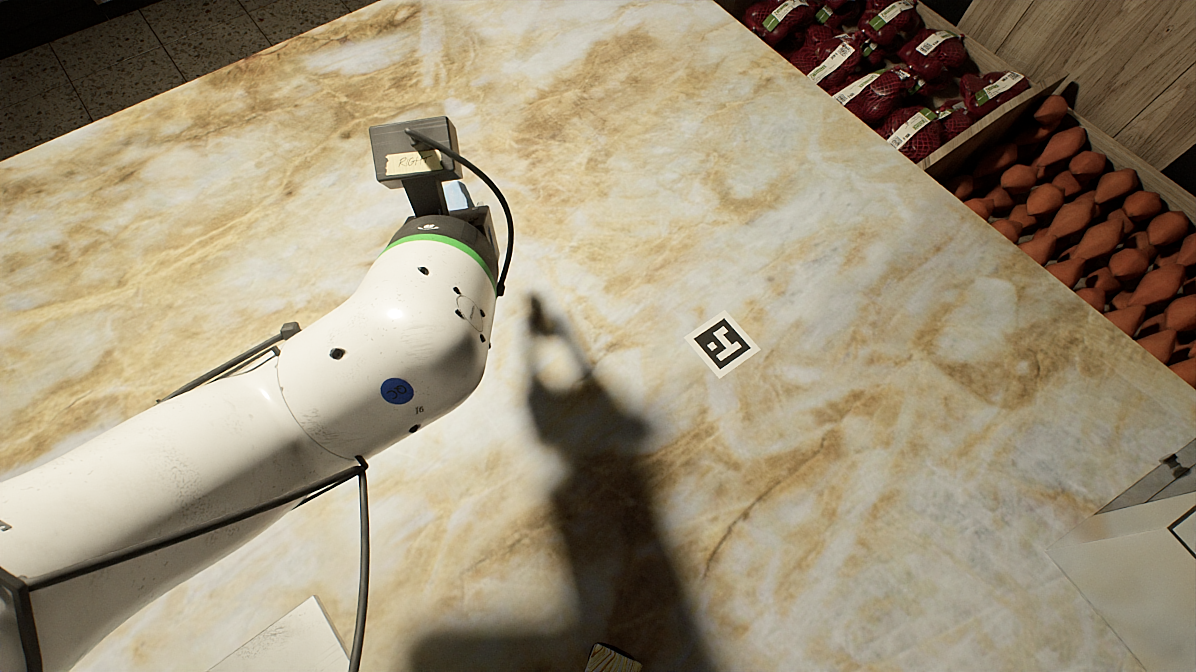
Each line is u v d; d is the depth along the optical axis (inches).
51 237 33.52
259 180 35.70
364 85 39.22
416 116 38.28
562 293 33.27
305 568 26.86
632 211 35.80
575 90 39.76
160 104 37.87
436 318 15.41
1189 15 47.35
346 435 16.12
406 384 15.39
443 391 15.74
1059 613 27.28
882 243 35.51
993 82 55.70
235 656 24.89
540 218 35.33
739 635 26.39
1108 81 53.78
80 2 81.29
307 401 15.74
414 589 26.66
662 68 40.93
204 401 14.93
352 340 15.44
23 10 78.38
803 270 34.51
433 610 26.34
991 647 26.58
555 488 28.76
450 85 39.52
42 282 32.33
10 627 9.24
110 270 32.79
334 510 27.95
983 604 27.31
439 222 20.37
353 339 15.43
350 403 15.63
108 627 11.31
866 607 27.07
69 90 79.48
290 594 26.39
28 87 79.41
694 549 27.83
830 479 29.46
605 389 30.98
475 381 16.45
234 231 34.14
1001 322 33.56
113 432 13.37
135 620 25.75
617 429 30.11
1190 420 31.50
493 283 19.94
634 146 37.93
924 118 50.26
